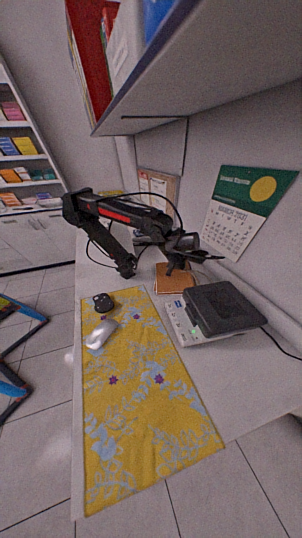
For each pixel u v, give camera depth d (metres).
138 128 0.699
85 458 0.270
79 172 1.547
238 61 0.180
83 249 0.855
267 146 0.312
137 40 0.236
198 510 0.630
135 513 0.630
